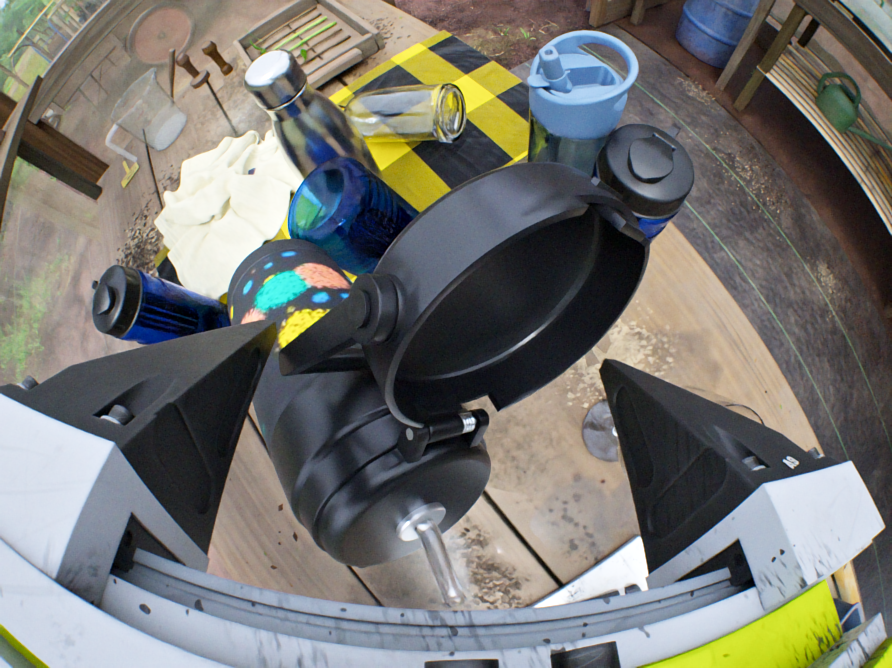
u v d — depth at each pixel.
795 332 1.068
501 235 0.051
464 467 0.107
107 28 0.370
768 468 0.052
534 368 0.108
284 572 0.394
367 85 0.494
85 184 0.516
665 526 0.068
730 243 1.158
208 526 0.059
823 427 0.986
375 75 0.496
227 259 0.465
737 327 0.376
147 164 0.552
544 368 0.107
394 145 0.466
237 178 0.435
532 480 0.381
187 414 0.053
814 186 1.134
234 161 0.462
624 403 0.095
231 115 0.532
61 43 2.170
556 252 0.093
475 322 0.102
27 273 1.788
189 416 0.054
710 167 1.213
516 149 0.443
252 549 0.403
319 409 0.103
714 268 1.153
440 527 0.125
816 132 1.168
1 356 1.738
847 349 1.011
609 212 0.059
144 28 1.412
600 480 0.372
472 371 0.109
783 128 1.196
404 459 0.094
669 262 0.399
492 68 0.472
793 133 1.185
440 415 0.095
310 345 0.075
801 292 1.085
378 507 0.092
